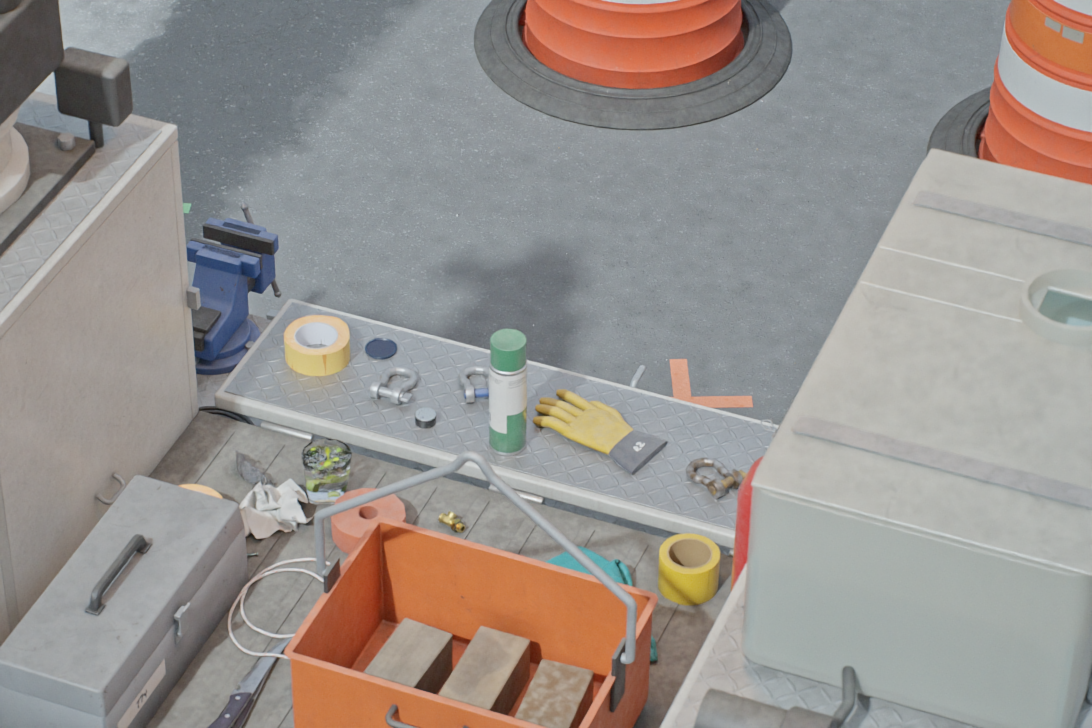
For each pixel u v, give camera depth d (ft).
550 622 16.184
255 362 18.349
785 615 13.229
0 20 15.328
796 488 12.834
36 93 17.116
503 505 17.561
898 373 13.448
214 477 17.725
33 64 15.698
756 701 12.979
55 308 16.017
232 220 19.661
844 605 13.058
